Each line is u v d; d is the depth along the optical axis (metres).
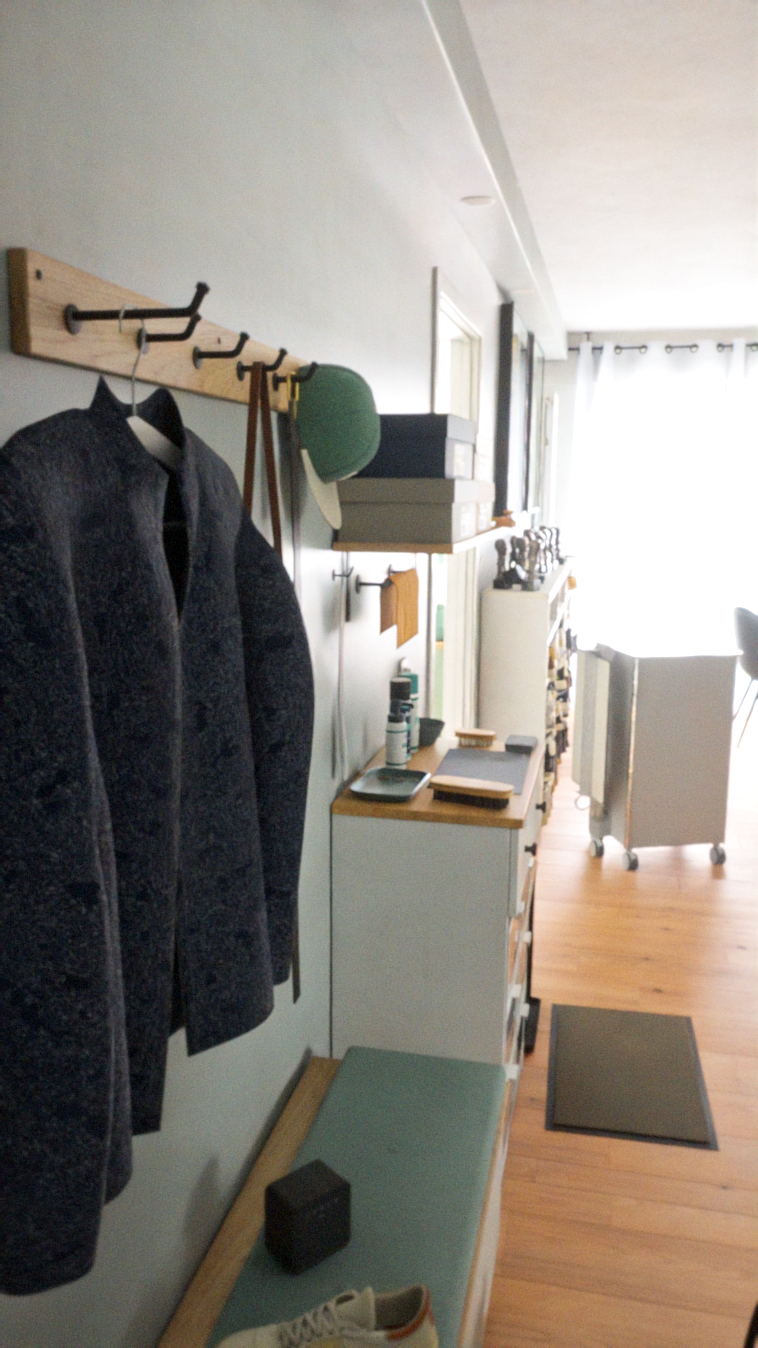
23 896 0.760
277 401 1.565
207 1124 1.476
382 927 2.077
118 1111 0.893
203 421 1.342
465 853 2.010
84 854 0.766
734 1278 1.988
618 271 4.792
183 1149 1.393
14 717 0.762
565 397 6.935
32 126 0.929
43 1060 0.777
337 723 2.084
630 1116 2.483
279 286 1.610
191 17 1.247
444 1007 2.077
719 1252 2.056
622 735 4.095
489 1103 1.765
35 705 0.759
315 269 1.791
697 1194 2.224
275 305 1.596
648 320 6.190
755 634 5.894
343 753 2.070
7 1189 0.789
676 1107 2.520
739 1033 2.882
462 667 4.056
